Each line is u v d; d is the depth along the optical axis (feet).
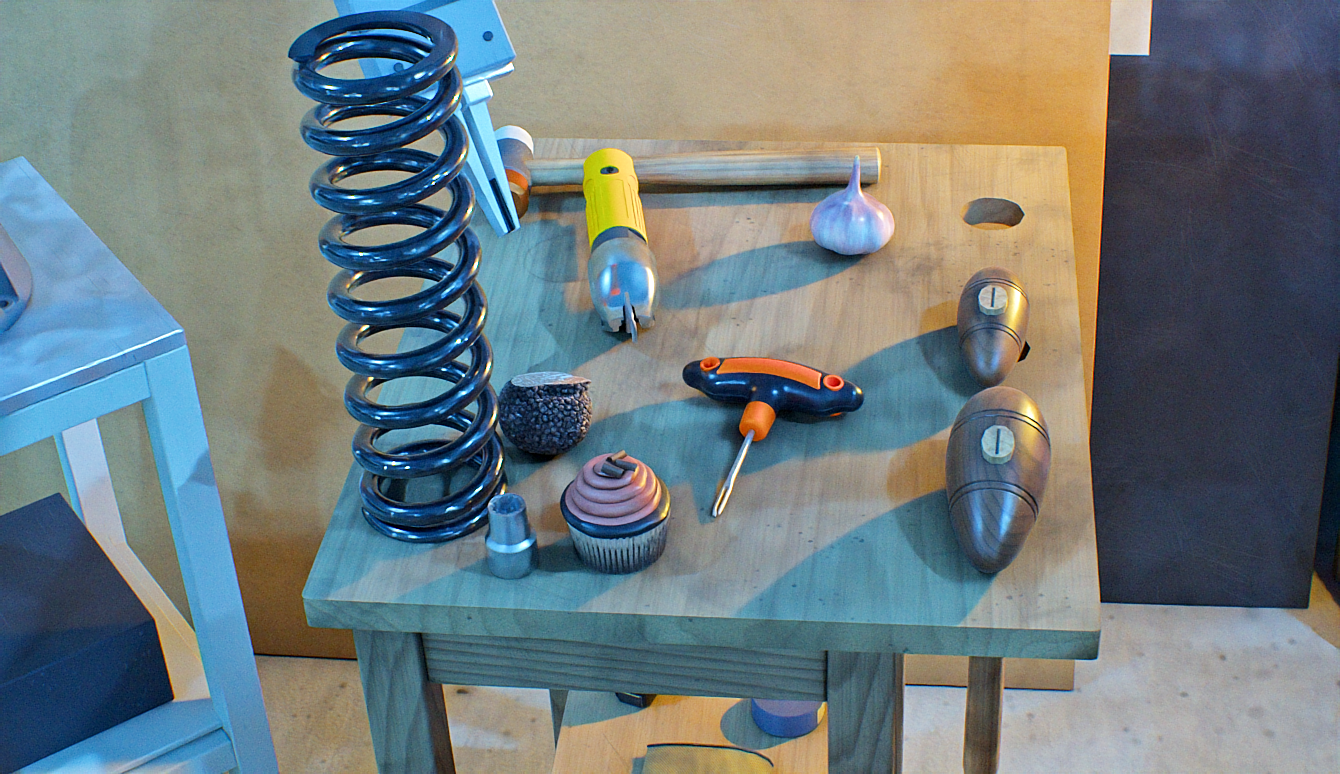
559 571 4.063
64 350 5.482
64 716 6.172
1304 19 6.616
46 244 5.941
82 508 6.963
